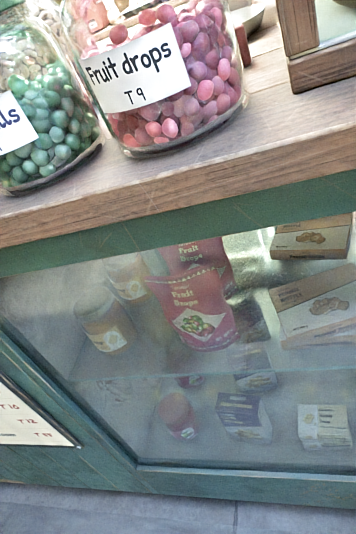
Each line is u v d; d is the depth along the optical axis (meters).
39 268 0.444
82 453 0.841
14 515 1.152
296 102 0.313
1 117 0.330
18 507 1.166
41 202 0.360
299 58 0.306
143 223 0.371
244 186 0.302
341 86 0.304
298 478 0.725
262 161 0.285
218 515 0.952
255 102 0.346
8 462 0.987
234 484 0.802
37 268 0.445
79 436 0.776
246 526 0.913
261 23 0.561
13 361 0.611
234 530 0.920
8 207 0.384
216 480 0.806
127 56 0.274
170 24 0.264
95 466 0.885
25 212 0.363
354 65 0.301
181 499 1.011
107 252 0.406
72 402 0.695
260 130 0.300
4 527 1.136
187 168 0.301
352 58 0.298
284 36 0.296
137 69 0.279
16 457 0.946
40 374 0.634
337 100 0.288
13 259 0.441
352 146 0.266
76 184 0.361
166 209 0.331
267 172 0.290
